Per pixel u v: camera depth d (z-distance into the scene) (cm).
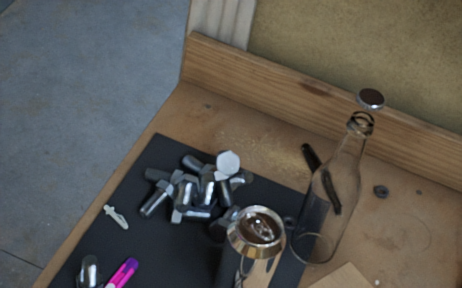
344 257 96.7
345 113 106.6
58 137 220.2
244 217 82.5
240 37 109.1
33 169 210.6
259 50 111.6
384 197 104.5
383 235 100.2
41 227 197.9
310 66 109.9
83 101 231.8
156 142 104.7
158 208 95.3
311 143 109.9
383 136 106.6
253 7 105.3
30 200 203.2
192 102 111.8
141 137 105.3
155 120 108.0
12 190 204.6
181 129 107.6
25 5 258.8
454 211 105.2
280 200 101.1
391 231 100.9
